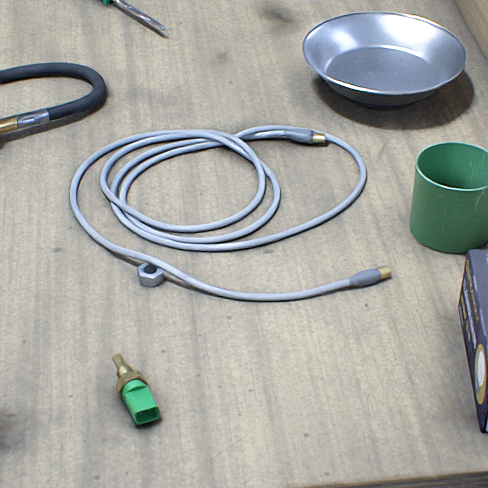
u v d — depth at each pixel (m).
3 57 1.188
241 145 1.057
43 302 0.907
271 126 1.084
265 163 1.054
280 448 0.799
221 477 0.779
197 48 1.208
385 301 0.915
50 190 1.018
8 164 1.046
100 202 1.006
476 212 0.939
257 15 1.265
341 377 0.851
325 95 1.144
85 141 1.076
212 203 1.008
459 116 1.119
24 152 1.061
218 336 0.882
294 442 0.803
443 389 0.844
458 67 1.116
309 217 0.995
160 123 1.101
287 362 0.862
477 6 1.214
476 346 0.832
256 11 1.271
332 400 0.834
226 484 0.774
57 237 0.968
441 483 0.790
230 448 0.798
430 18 1.267
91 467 0.783
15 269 0.936
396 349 0.875
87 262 0.945
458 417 0.824
